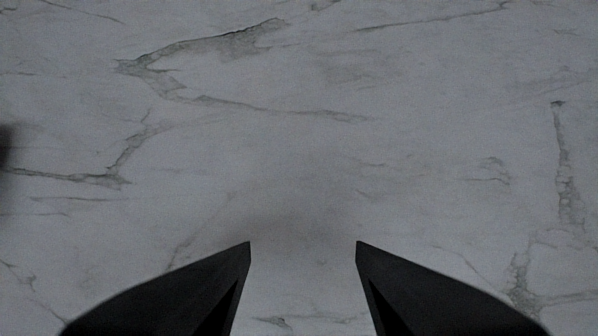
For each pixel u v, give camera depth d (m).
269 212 0.246
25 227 0.246
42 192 0.248
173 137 0.251
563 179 0.247
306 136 0.251
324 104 0.253
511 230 0.244
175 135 0.251
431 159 0.249
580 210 0.245
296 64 0.255
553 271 0.241
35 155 0.251
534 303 0.240
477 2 0.259
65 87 0.255
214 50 0.257
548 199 0.246
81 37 0.258
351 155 0.249
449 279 0.095
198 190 0.248
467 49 0.256
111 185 0.248
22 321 0.241
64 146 0.251
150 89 0.254
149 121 0.252
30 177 0.249
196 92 0.254
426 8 0.258
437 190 0.247
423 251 0.243
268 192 0.247
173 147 0.251
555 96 0.252
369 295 0.124
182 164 0.249
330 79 0.254
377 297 0.118
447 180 0.247
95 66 0.256
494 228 0.244
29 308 0.241
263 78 0.255
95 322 0.071
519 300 0.240
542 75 0.254
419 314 0.082
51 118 0.253
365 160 0.249
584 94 0.252
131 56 0.257
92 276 0.243
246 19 0.259
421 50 0.256
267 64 0.255
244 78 0.255
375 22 0.258
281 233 0.245
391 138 0.250
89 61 0.256
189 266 0.107
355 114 0.252
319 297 0.241
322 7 0.259
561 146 0.249
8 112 0.254
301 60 0.256
